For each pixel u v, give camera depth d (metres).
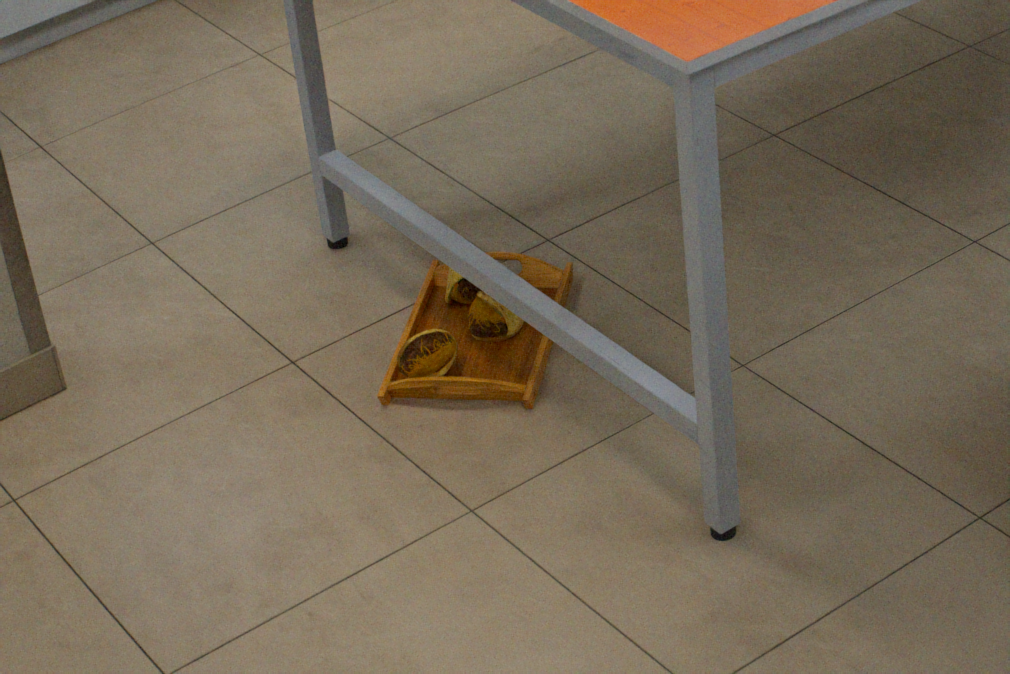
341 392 3.792
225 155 4.524
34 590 3.360
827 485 3.541
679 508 3.502
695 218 3.065
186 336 3.955
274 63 4.880
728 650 3.222
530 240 4.192
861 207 4.258
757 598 3.317
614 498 3.527
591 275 4.081
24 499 3.558
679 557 3.401
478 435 3.677
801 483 3.547
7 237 3.602
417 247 4.185
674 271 4.084
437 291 4.032
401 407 3.750
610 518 3.485
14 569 3.405
